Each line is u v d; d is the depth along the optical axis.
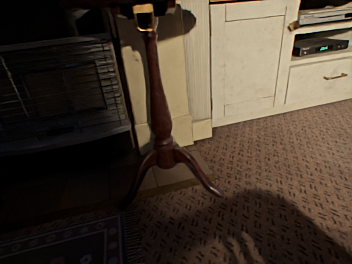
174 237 0.530
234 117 1.010
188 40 0.738
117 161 0.828
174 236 0.533
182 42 0.702
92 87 0.663
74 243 0.533
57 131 0.685
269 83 0.907
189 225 0.557
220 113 0.903
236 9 0.730
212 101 0.864
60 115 0.673
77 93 0.659
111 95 0.697
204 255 0.483
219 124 1.006
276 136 0.887
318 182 0.642
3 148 0.642
